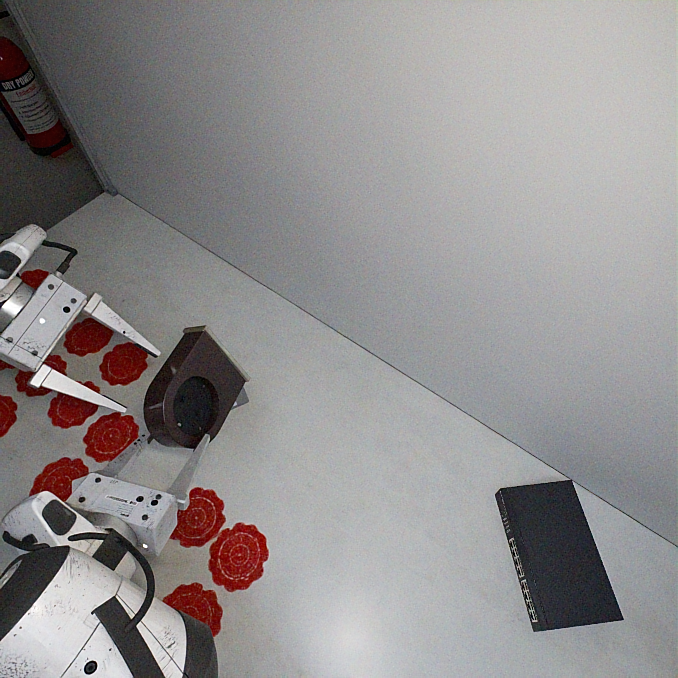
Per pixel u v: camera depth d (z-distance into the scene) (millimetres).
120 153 1152
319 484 897
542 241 568
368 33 523
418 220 674
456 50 476
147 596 369
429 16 469
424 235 687
